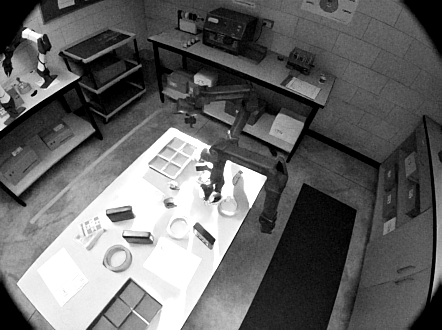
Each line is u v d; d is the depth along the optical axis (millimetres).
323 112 2411
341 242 1924
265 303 1584
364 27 1645
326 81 1953
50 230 1734
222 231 1019
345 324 1520
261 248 1840
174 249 949
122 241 946
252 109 1026
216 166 871
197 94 914
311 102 1747
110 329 737
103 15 2187
